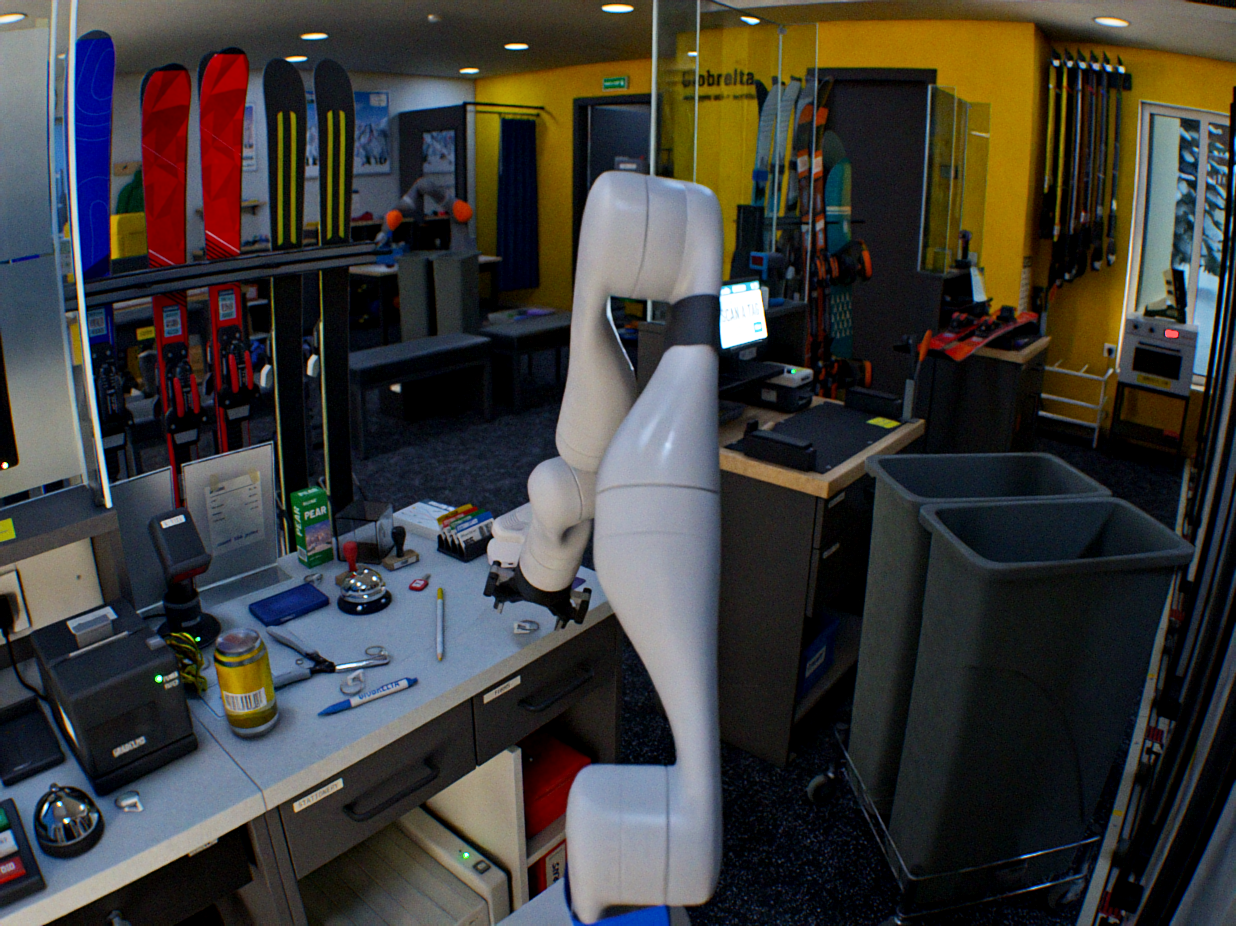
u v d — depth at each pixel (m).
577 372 0.722
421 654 1.102
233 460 1.194
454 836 1.322
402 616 1.196
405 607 1.221
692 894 0.511
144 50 5.141
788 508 1.966
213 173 1.585
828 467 1.949
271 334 1.866
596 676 1.300
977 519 1.514
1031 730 1.402
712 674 0.548
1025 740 1.409
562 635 1.189
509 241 8.555
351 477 2.114
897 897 1.705
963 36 4.592
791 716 2.097
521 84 8.540
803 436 2.177
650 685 2.528
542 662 1.185
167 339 1.610
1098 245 4.669
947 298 3.675
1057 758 1.437
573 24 5.677
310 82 7.409
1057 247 4.728
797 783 2.096
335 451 2.052
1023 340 3.558
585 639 1.256
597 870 0.504
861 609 2.621
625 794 0.524
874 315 5.589
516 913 0.818
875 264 5.494
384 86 8.082
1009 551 1.546
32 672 0.977
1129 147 4.530
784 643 2.061
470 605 1.234
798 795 2.051
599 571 0.575
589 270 0.621
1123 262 4.751
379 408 5.392
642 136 8.922
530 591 1.012
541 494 0.843
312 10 4.682
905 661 1.659
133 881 0.729
